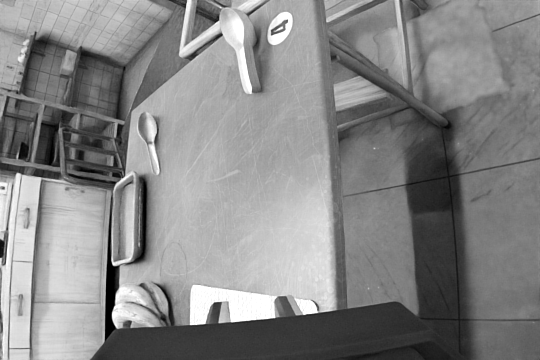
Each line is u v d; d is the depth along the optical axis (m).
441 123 0.918
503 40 0.868
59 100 2.915
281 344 0.089
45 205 2.333
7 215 2.261
